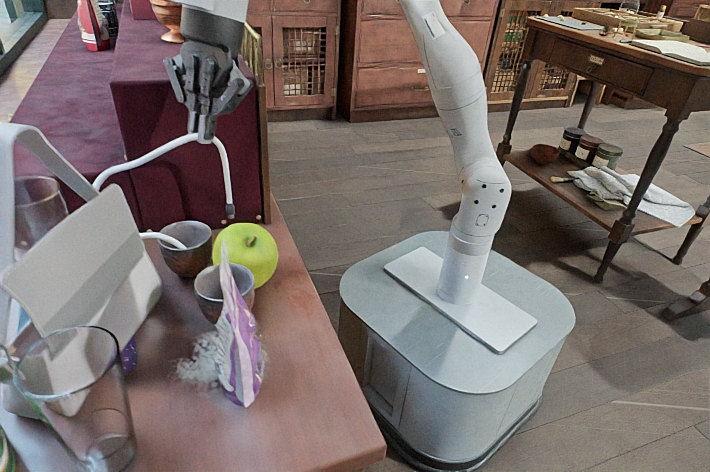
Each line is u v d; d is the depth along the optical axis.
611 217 1.619
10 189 0.398
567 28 1.577
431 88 0.812
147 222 0.747
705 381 1.309
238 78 0.561
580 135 1.974
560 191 1.759
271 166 2.245
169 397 0.521
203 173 0.734
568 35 1.569
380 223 1.885
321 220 1.872
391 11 2.490
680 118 1.294
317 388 0.545
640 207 1.686
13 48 1.559
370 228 1.849
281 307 0.654
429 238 1.279
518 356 0.942
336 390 0.545
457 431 0.937
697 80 1.232
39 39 1.793
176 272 0.667
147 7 0.956
